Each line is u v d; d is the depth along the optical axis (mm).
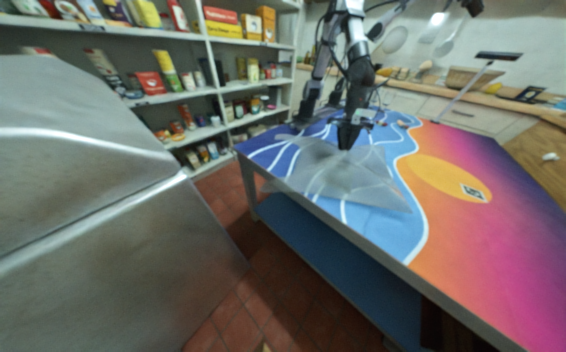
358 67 338
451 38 920
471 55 976
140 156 138
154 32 624
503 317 213
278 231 767
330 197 376
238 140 1489
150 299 243
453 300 229
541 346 191
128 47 742
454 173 504
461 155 615
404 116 990
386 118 918
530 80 876
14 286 103
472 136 809
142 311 242
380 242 293
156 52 702
